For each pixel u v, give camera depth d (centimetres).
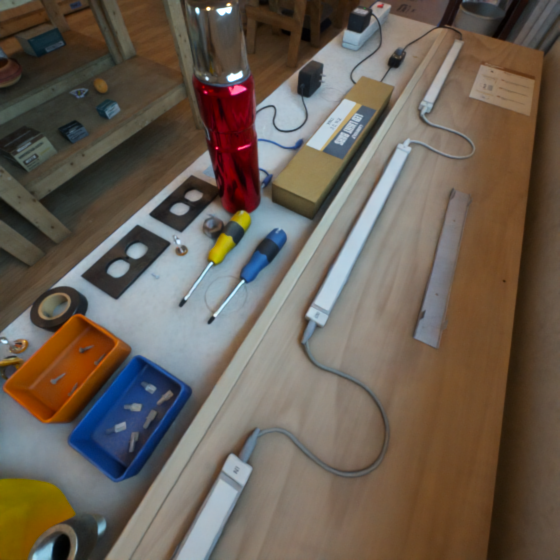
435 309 33.3
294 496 23.7
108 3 148.0
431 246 38.3
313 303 31.7
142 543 21.7
